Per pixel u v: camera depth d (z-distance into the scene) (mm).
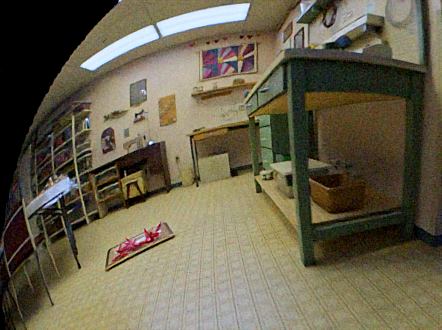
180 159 3048
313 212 1246
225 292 993
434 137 1045
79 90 1300
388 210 1283
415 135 1075
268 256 1237
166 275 1108
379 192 1532
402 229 1355
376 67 840
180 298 952
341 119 1764
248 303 935
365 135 1550
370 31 977
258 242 1374
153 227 1667
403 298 949
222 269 1145
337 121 1828
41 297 851
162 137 2727
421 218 1312
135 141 2338
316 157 2418
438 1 623
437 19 693
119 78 1775
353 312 892
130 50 1401
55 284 1015
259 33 2557
